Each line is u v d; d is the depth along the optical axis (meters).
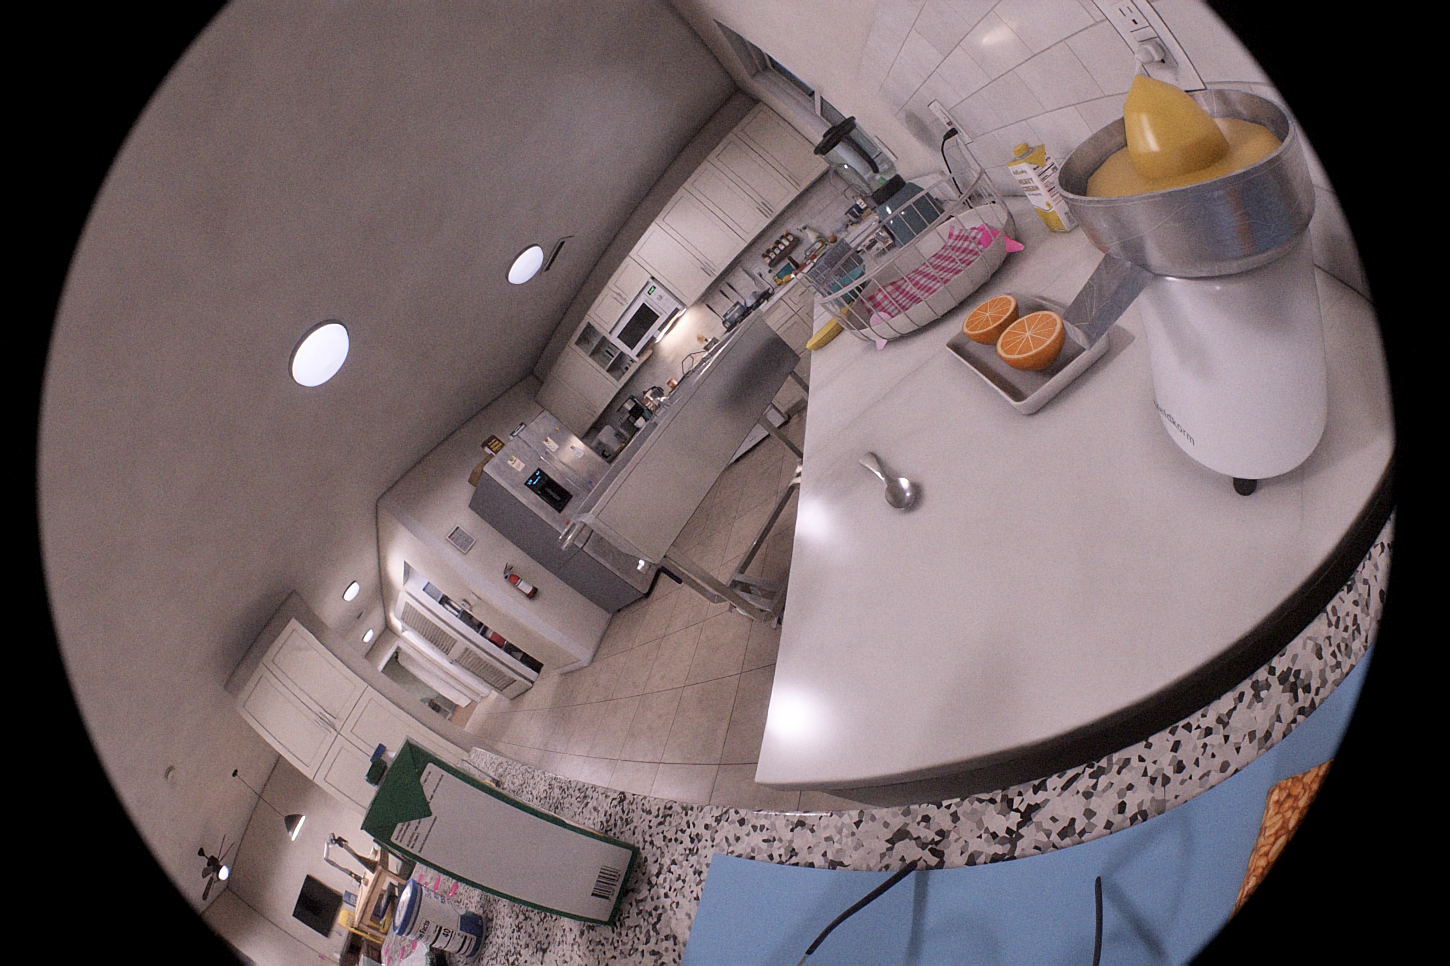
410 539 2.900
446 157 1.027
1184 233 0.058
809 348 0.950
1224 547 0.092
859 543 0.370
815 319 1.211
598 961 0.164
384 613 5.219
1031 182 0.344
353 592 3.040
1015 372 0.322
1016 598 0.202
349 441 1.804
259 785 1.668
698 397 1.487
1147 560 0.136
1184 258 0.065
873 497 0.400
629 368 3.985
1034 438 0.264
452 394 2.920
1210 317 0.072
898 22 0.337
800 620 0.360
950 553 0.272
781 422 3.593
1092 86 0.157
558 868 0.211
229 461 0.839
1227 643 0.069
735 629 2.063
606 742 2.169
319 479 1.666
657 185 3.085
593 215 2.673
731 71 1.884
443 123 0.863
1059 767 0.166
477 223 1.577
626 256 3.572
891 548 0.330
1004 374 0.335
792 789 0.251
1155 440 0.162
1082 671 0.138
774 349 1.670
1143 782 0.070
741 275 3.463
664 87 1.735
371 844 2.516
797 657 0.328
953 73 0.372
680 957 0.145
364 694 1.625
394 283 1.345
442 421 3.101
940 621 0.240
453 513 3.186
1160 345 0.118
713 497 3.861
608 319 3.704
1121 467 0.180
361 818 2.673
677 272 3.286
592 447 4.632
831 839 0.173
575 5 0.742
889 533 0.344
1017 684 0.166
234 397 0.746
